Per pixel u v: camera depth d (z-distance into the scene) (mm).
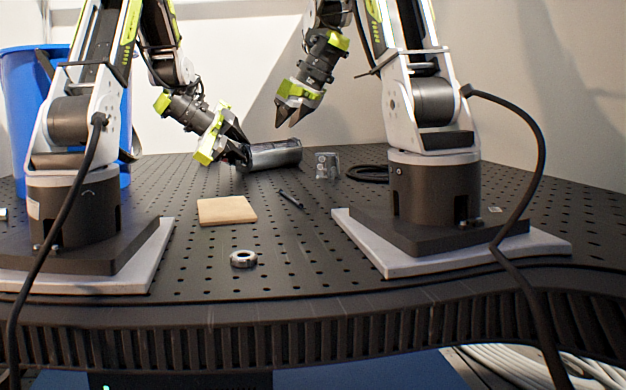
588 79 532
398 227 386
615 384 1171
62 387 899
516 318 290
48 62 645
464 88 416
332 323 292
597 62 519
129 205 628
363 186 671
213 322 290
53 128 421
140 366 294
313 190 661
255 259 382
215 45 1210
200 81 836
